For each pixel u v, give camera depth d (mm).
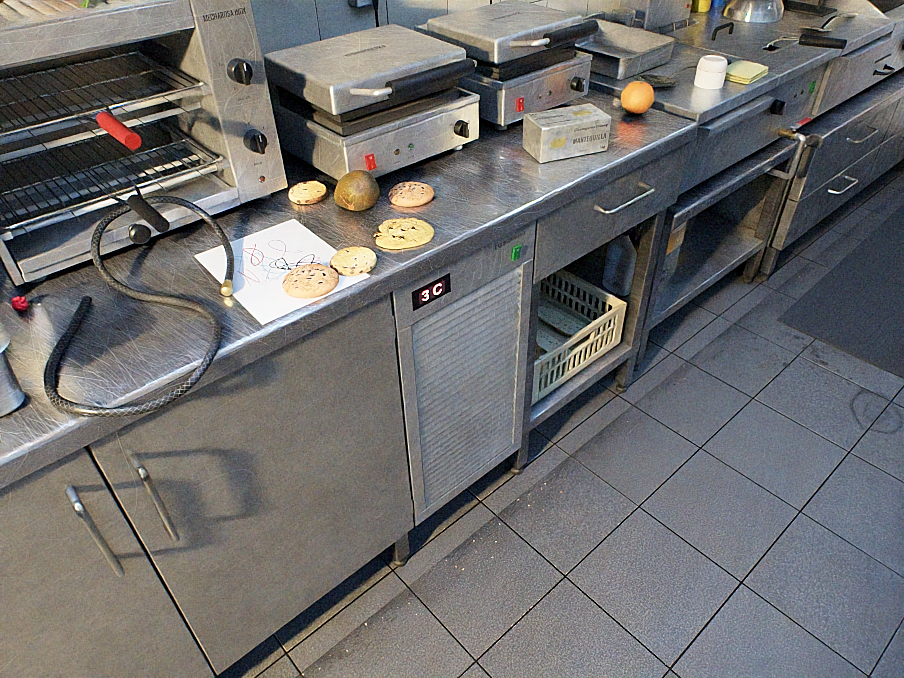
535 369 1680
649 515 1739
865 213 2966
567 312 2059
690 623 1511
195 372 879
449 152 1424
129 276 1067
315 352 1054
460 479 1591
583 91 1561
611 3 2197
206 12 1014
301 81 1219
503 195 1268
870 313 2387
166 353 918
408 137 1286
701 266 2290
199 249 1129
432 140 1332
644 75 1763
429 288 1170
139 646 1095
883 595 1558
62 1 977
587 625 1511
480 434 1557
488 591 1578
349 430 1206
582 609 1540
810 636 1485
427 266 1123
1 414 818
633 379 2143
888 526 1704
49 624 946
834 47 1829
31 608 912
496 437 1619
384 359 1179
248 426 1030
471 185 1303
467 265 1215
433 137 1330
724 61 1679
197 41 1035
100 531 931
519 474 1847
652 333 2324
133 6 944
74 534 904
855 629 1496
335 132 1240
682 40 2033
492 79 1436
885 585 1578
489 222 1191
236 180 1179
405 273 1094
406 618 1528
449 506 1768
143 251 1126
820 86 2100
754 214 2455
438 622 1520
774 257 2484
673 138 1489
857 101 2394
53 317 985
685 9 2199
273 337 965
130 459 899
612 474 1845
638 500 1776
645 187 1491
